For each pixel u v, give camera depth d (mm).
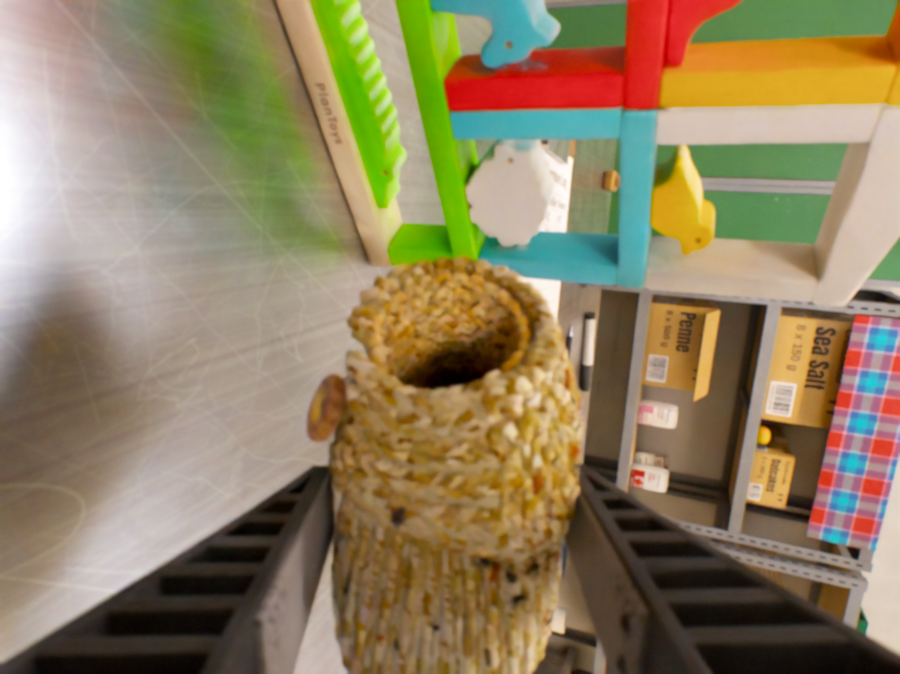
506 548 112
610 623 101
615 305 2570
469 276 136
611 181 877
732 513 2139
